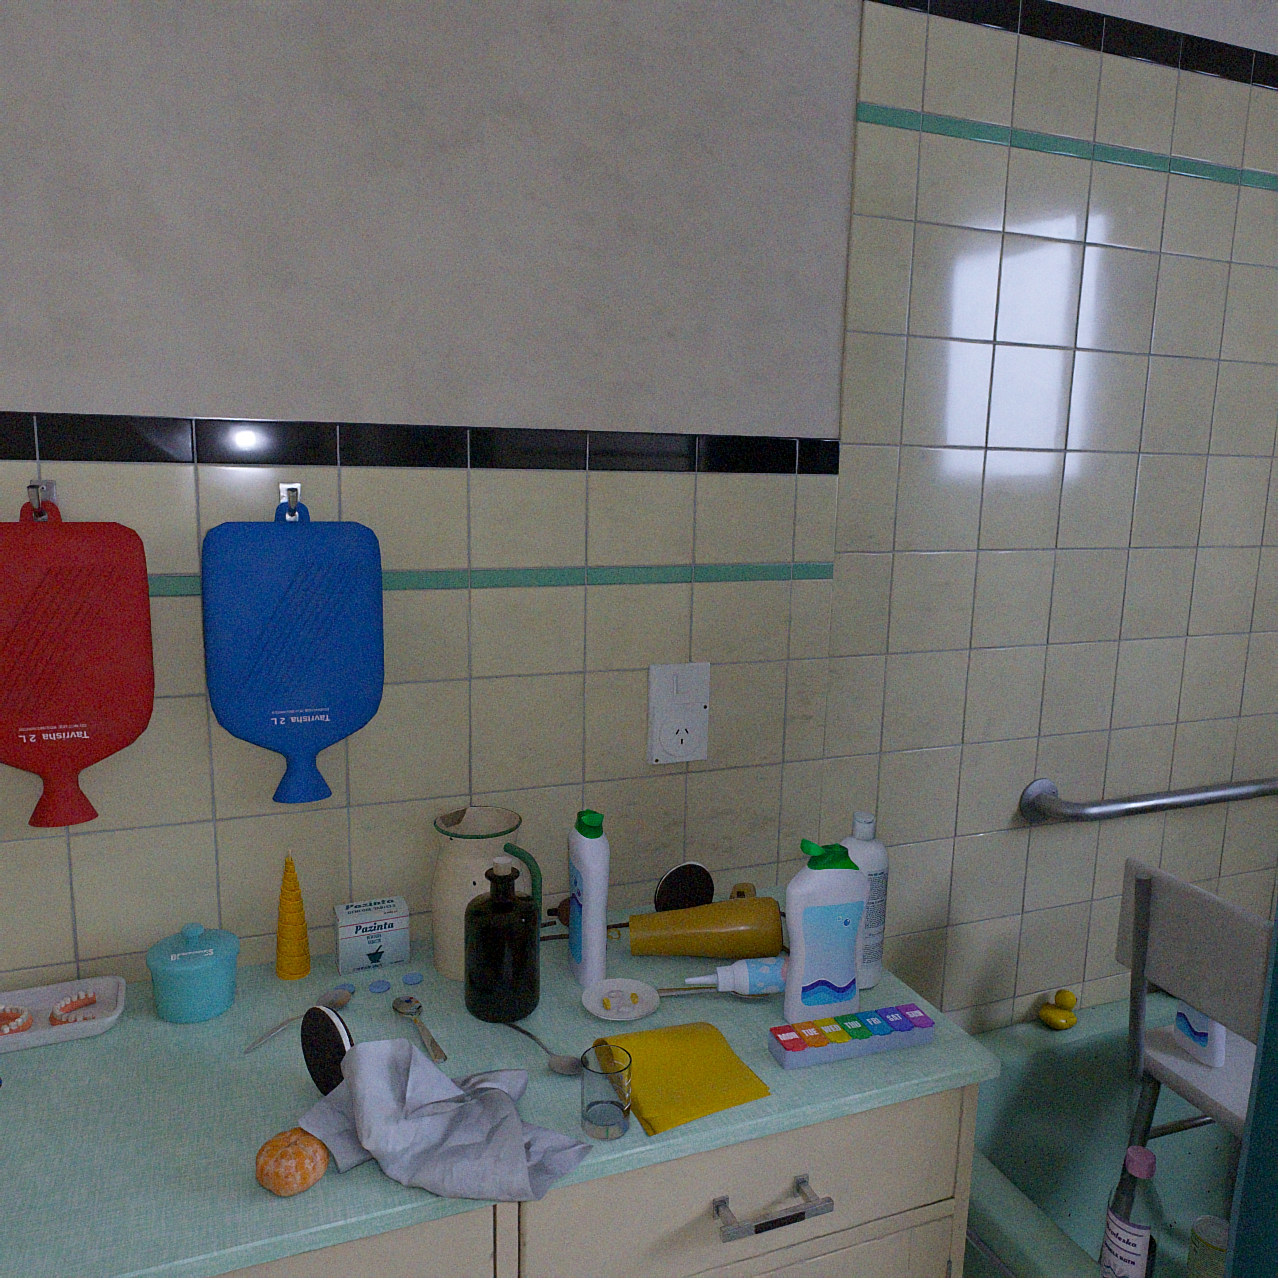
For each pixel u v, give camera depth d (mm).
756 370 1380
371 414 1205
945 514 1525
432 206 1191
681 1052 1061
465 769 1315
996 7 1413
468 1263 902
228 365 1140
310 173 1138
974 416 1515
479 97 1190
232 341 1138
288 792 1183
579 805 1383
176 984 1106
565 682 1345
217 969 1123
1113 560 1664
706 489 1373
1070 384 1573
